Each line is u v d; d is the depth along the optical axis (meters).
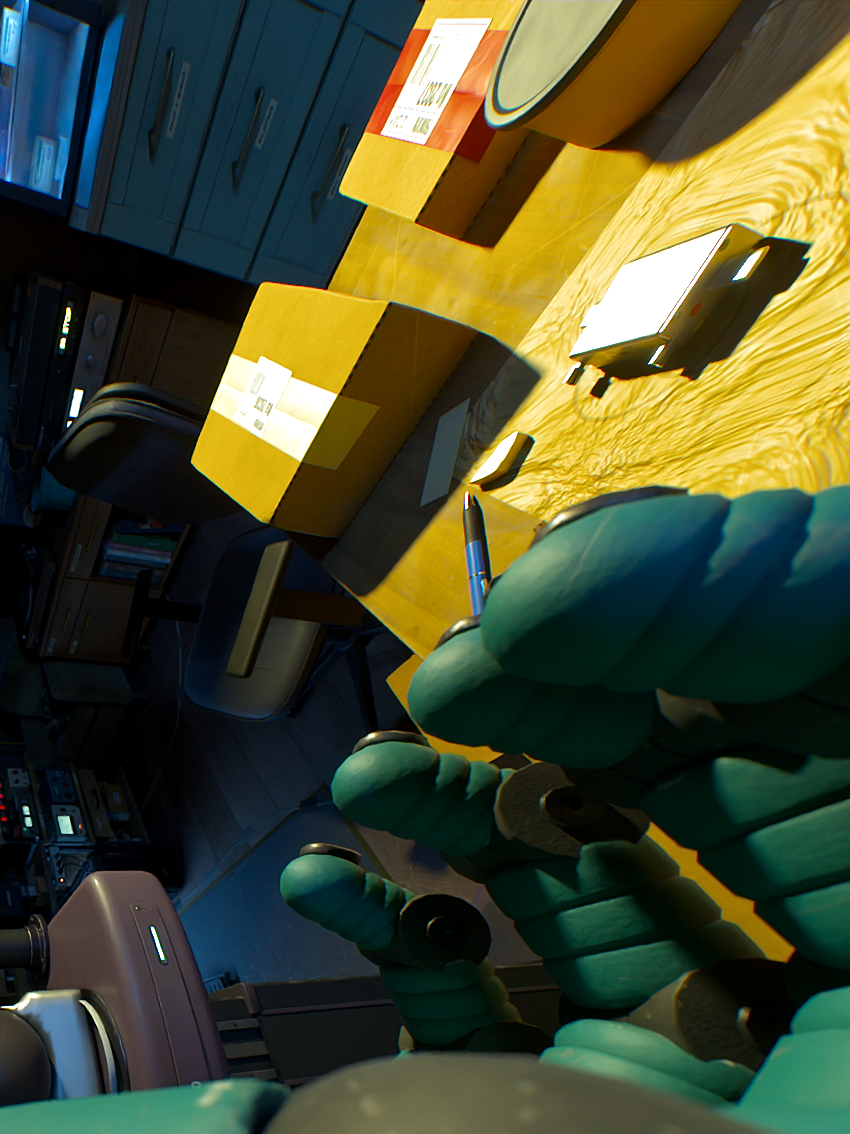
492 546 0.384
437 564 0.424
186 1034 0.349
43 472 1.783
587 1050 0.051
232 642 1.222
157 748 2.424
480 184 0.377
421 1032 0.070
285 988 0.614
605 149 0.321
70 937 0.480
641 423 0.306
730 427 0.273
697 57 0.282
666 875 0.051
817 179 0.246
